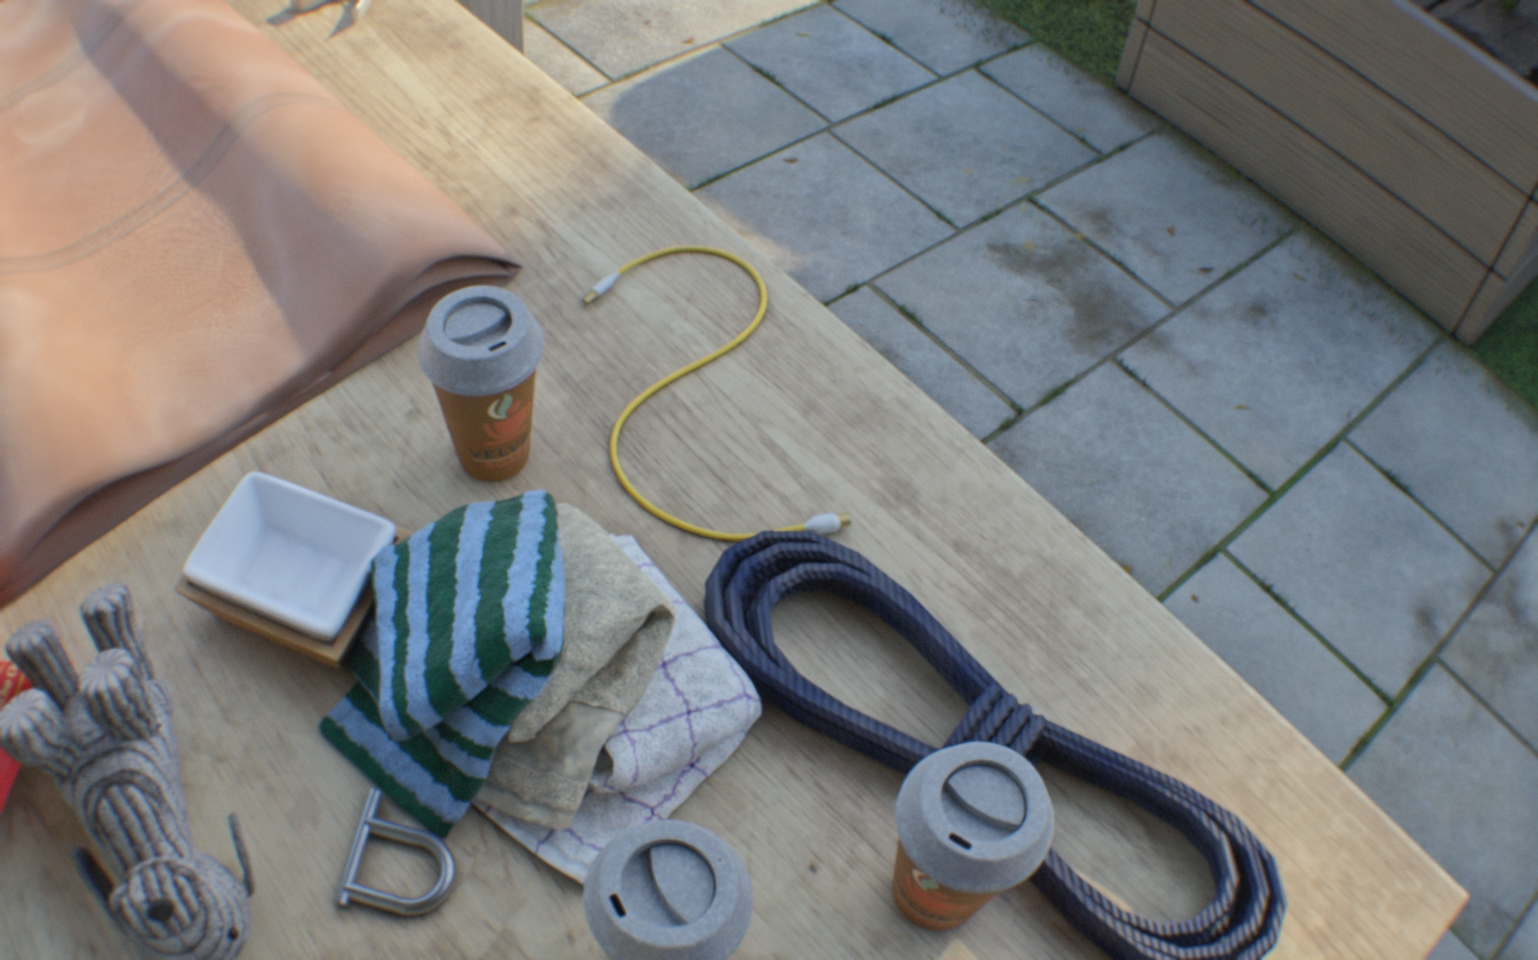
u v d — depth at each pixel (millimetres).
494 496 828
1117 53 2613
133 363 848
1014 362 2010
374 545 749
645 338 924
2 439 764
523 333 749
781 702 741
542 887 673
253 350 874
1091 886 670
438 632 680
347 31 1148
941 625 765
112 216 951
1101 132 2419
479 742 667
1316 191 2264
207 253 918
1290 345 2102
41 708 529
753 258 985
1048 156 2351
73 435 772
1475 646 1752
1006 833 596
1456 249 2072
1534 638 1770
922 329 2041
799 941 668
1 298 833
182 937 547
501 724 664
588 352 911
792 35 2526
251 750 701
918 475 869
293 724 715
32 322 828
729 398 896
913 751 711
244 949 627
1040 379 1993
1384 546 1853
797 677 736
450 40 1143
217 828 669
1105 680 784
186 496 805
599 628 688
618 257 974
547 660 666
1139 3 2360
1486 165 1944
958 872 583
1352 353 2109
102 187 972
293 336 882
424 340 749
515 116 1074
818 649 781
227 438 833
